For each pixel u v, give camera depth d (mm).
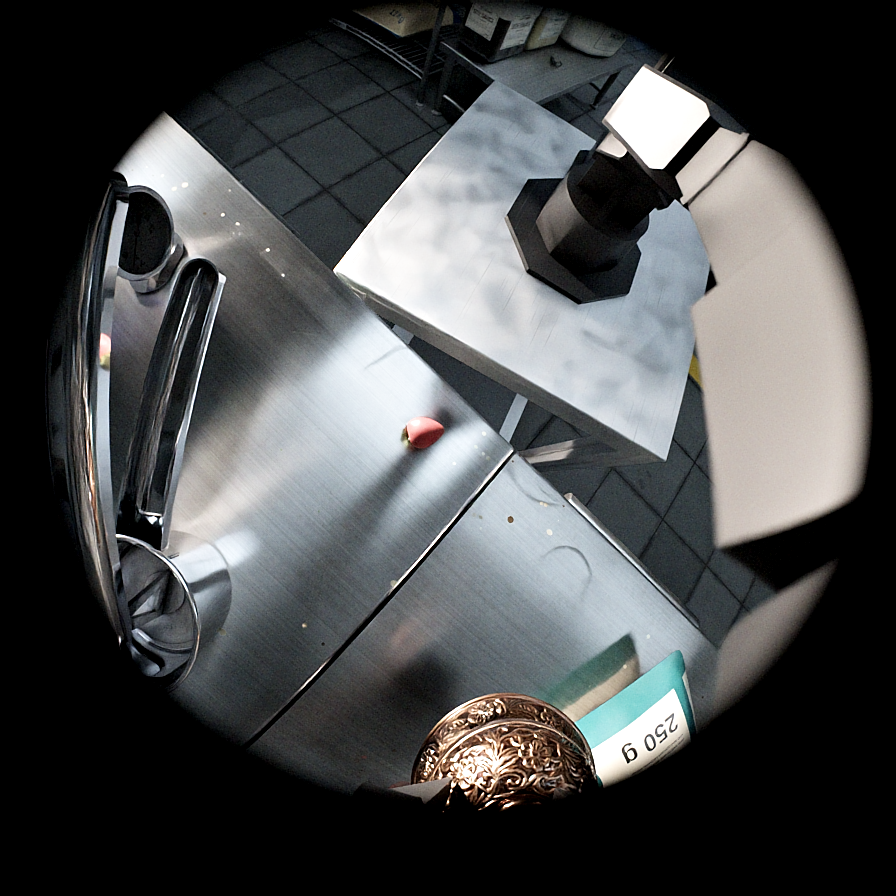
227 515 238
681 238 572
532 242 471
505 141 517
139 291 250
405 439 281
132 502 172
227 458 246
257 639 224
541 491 301
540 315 459
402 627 250
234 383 258
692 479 1410
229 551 233
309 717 220
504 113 533
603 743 227
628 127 115
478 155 496
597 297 479
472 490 286
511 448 303
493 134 514
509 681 259
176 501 230
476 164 491
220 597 204
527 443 1256
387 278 416
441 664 251
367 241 420
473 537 278
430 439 264
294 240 294
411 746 231
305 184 1261
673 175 105
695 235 585
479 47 1158
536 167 520
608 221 417
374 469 270
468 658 256
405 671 244
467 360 462
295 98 1340
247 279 277
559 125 560
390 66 1513
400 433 281
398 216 438
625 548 419
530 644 270
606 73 1424
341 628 240
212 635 196
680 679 259
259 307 275
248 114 1269
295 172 1262
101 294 95
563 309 470
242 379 260
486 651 261
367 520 261
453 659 254
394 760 226
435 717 241
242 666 217
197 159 287
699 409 1501
